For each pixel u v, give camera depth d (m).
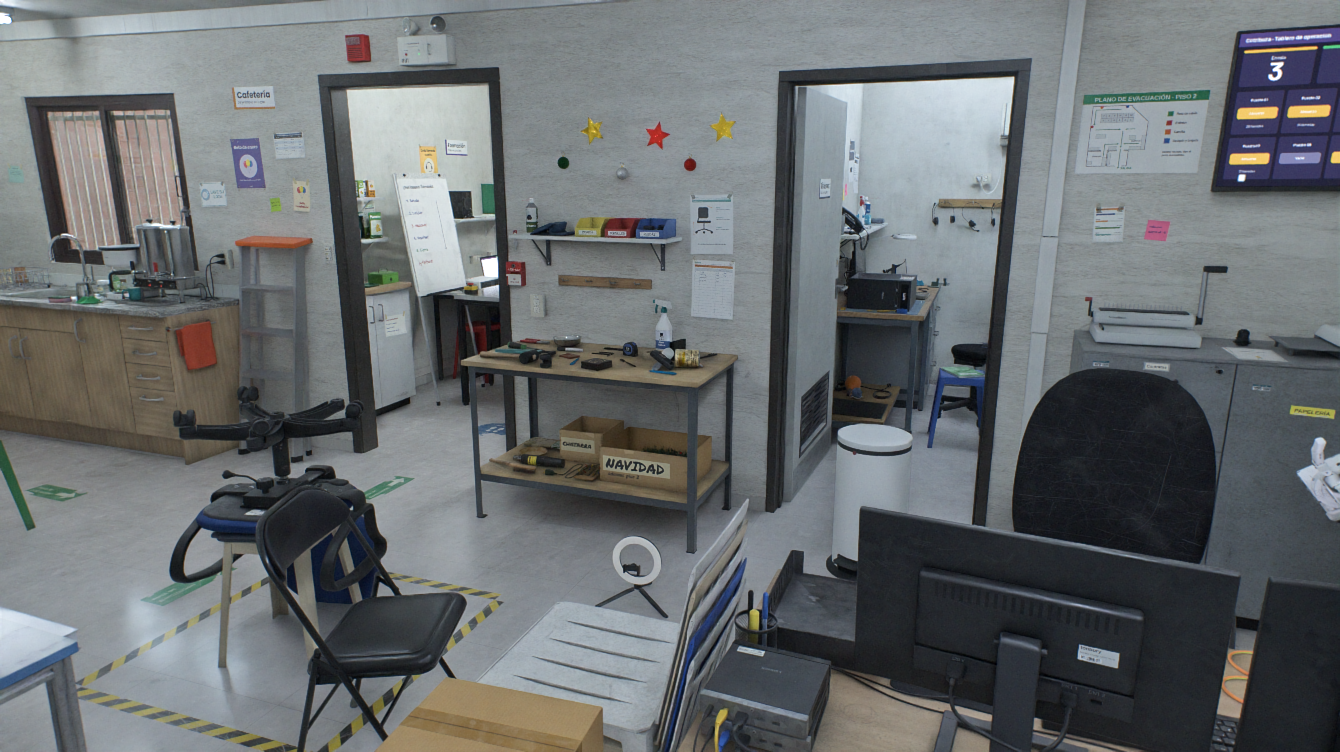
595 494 3.854
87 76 5.199
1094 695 1.215
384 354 5.787
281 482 2.897
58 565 3.646
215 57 4.820
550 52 4.084
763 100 3.768
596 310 4.301
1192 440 2.063
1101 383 2.173
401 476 4.685
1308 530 2.957
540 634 1.925
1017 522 2.276
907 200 6.200
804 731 1.323
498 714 1.386
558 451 4.333
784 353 4.052
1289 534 2.979
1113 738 1.246
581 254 4.262
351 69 4.513
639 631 1.935
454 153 6.880
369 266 6.058
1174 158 3.260
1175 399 2.084
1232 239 3.253
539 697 1.430
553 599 3.331
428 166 6.585
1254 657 1.136
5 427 5.492
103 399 5.004
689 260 4.060
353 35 4.404
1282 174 3.090
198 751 2.477
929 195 6.138
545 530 3.974
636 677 1.764
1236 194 3.218
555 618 1.991
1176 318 3.211
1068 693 1.227
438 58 4.222
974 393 5.782
